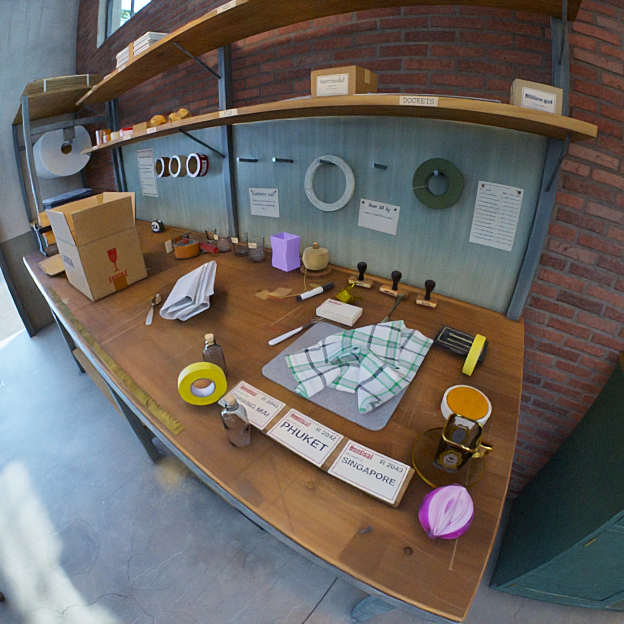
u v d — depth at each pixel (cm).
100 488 111.1
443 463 38.7
